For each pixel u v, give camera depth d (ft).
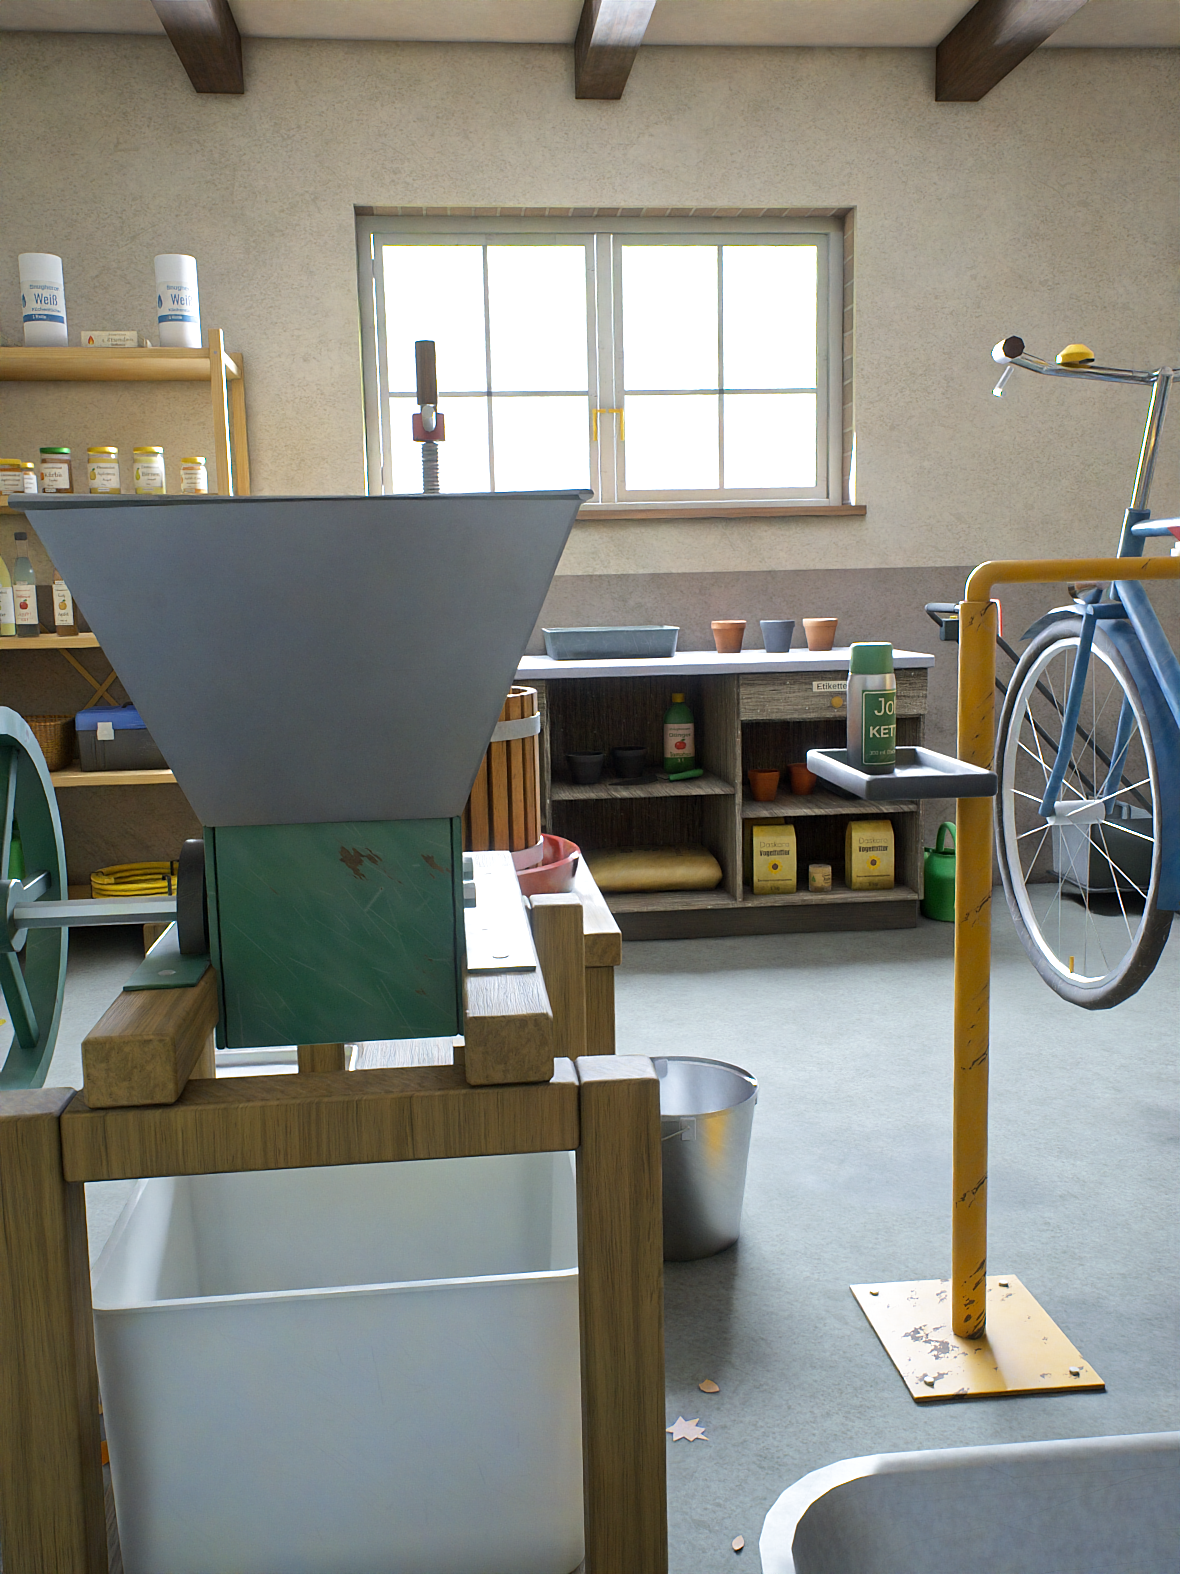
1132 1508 2.519
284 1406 3.533
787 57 14.758
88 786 15.028
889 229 15.097
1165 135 15.259
